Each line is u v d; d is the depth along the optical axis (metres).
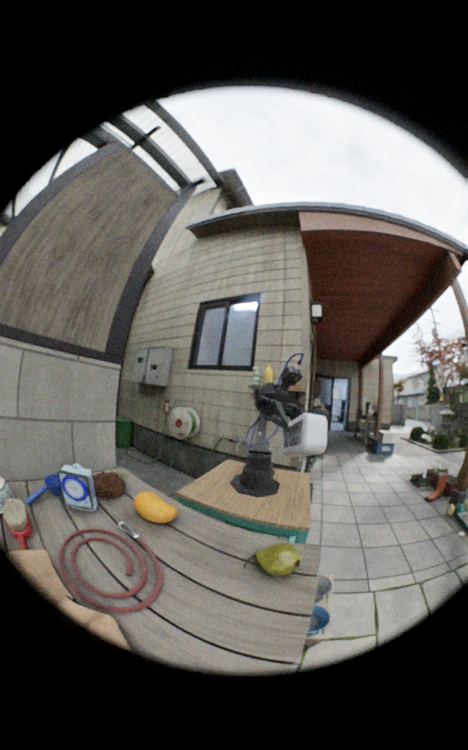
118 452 1.839
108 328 0.497
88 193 0.195
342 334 3.910
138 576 0.123
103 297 0.450
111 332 0.511
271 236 1.770
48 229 0.151
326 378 6.011
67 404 0.368
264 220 1.725
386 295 2.024
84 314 0.397
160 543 0.223
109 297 0.473
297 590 0.139
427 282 1.324
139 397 2.211
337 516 1.072
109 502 0.290
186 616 0.074
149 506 0.283
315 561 0.206
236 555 0.232
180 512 0.350
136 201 0.403
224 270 1.943
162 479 1.503
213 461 1.659
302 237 1.453
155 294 2.434
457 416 2.906
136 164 0.266
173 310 2.173
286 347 1.536
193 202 2.831
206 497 0.534
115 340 0.532
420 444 2.959
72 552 0.091
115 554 0.148
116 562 0.132
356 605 0.219
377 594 0.233
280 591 0.140
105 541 0.164
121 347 0.561
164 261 2.556
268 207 1.464
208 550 0.236
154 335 2.252
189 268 2.215
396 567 0.356
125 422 2.078
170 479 1.545
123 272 0.498
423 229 0.760
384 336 3.373
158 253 2.740
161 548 0.210
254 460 0.678
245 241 1.907
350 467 2.223
